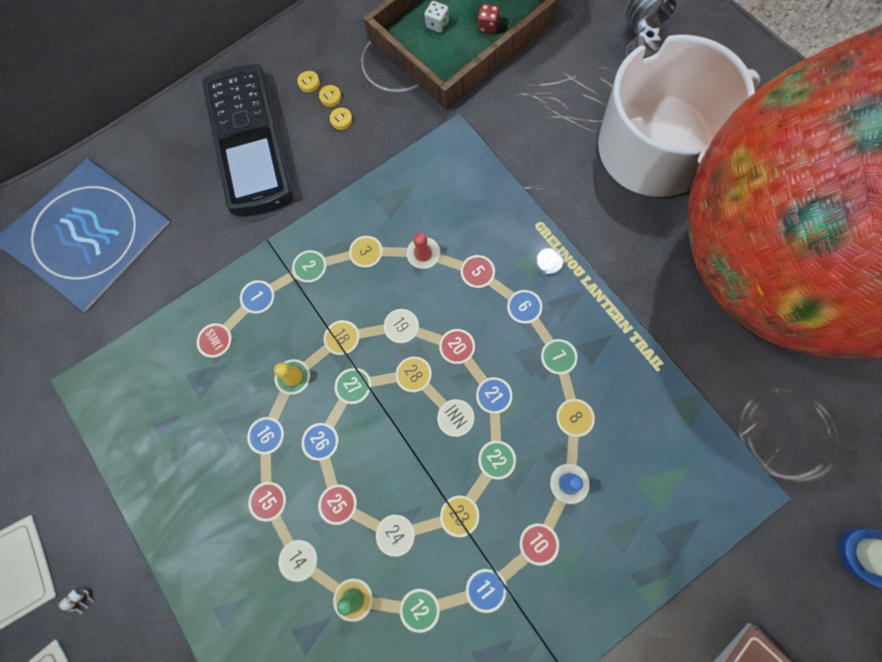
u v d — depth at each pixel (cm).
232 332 42.5
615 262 43.1
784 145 28.3
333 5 50.5
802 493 38.2
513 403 40.3
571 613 36.6
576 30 48.8
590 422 39.7
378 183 45.4
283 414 40.7
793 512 37.9
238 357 42.0
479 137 46.1
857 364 40.3
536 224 43.9
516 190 44.7
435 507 38.6
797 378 40.2
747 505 37.9
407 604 37.1
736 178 30.4
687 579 36.8
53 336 43.3
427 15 47.4
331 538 38.4
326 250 44.0
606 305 41.9
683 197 44.3
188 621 37.4
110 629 37.7
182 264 44.5
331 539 38.3
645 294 42.3
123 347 42.6
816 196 27.1
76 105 52.6
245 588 37.7
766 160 28.9
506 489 38.7
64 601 37.6
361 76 48.4
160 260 44.6
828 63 29.0
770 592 36.7
